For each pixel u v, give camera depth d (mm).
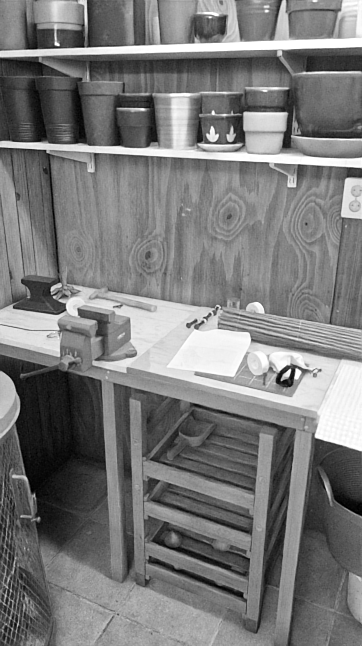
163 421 2450
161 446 1903
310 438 1482
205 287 2120
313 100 1427
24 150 2091
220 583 1943
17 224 2126
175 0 1503
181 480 1773
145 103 1678
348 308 1902
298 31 1402
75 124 1840
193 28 1557
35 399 2421
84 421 2671
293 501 1580
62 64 1880
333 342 1694
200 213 2021
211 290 2113
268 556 1974
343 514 1672
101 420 2618
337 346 1691
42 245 2283
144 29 1737
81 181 2198
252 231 1957
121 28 1639
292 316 2004
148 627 1891
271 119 1501
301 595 2018
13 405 1462
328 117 1424
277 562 2160
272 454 1587
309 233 1870
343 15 1504
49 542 2247
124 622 1907
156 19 1734
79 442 2739
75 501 2477
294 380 1586
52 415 2560
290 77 1725
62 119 1805
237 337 1849
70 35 1722
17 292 2193
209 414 2105
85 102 1731
